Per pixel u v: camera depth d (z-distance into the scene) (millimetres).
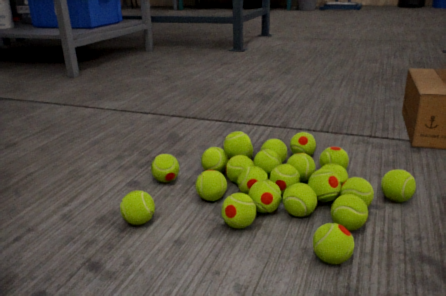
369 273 654
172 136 1225
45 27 2272
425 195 869
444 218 788
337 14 4240
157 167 922
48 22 2248
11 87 1832
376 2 5036
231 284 640
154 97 1615
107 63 2262
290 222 791
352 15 4110
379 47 2457
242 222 747
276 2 5472
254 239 745
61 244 749
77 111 1479
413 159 1031
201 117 1377
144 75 1969
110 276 665
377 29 3154
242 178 858
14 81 1936
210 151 961
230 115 1387
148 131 1270
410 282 632
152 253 717
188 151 1119
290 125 1281
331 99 1520
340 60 2149
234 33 2460
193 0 5885
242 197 758
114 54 2510
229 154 956
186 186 937
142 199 774
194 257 703
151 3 6143
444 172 962
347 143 1137
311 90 1640
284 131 1235
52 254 723
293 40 2793
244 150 945
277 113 1391
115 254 717
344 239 646
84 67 2182
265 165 928
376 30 3107
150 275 665
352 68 1972
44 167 1053
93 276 667
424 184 912
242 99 1554
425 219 787
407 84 1284
